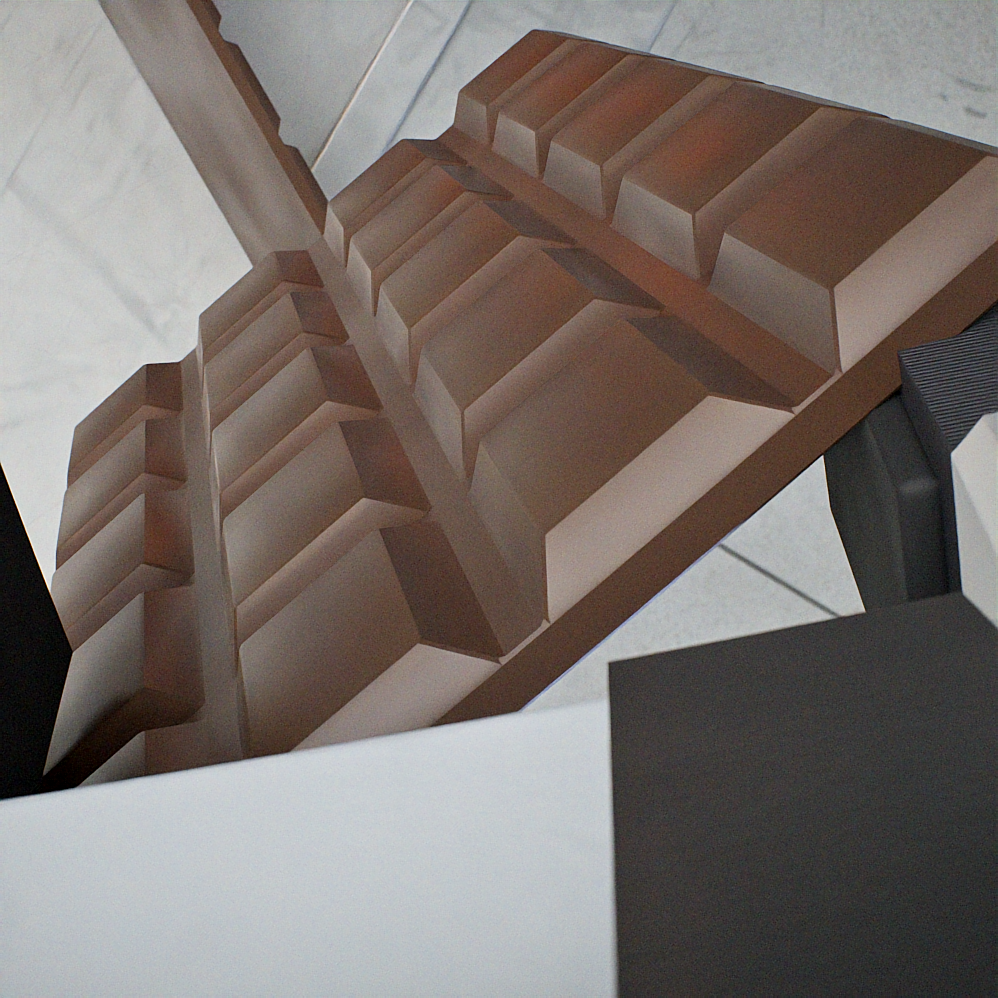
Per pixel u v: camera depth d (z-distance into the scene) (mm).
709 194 113
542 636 90
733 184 113
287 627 106
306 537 116
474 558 103
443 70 461
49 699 114
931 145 95
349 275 177
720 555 1457
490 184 165
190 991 50
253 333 174
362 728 91
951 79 1488
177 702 115
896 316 89
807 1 1434
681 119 135
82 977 51
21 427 434
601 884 51
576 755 56
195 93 401
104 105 433
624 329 105
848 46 1451
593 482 92
